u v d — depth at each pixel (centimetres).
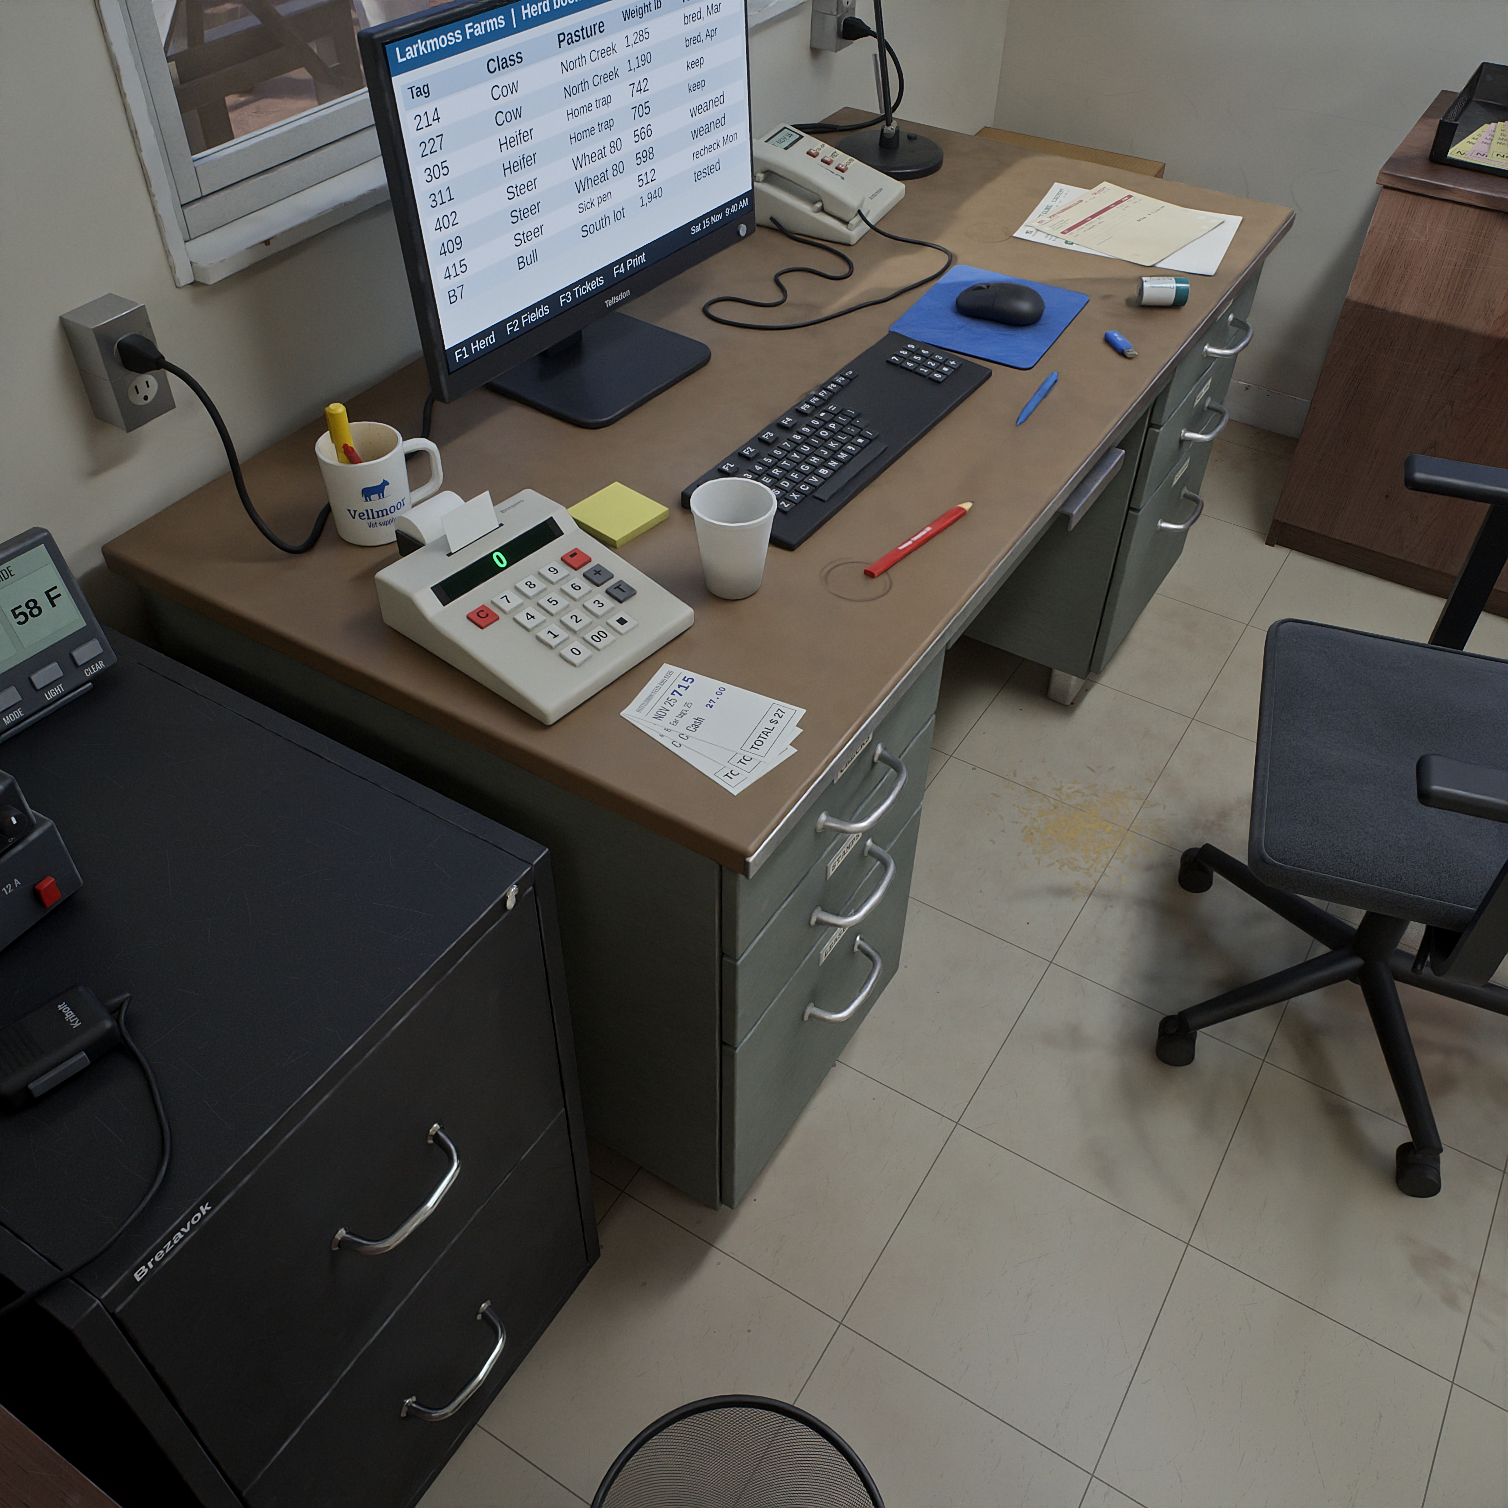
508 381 158.2
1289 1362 154.1
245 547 135.8
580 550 128.8
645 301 176.1
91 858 110.7
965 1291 159.3
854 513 142.2
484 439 151.3
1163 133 276.7
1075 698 235.2
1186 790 219.6
